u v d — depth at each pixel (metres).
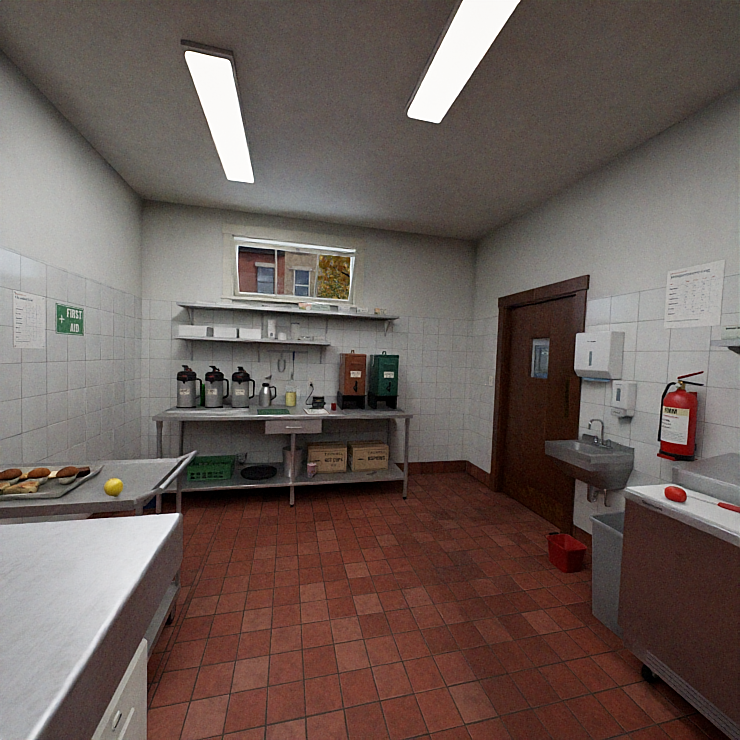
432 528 2.872
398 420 4.090
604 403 2.473
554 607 1.999
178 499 1.765
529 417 3.305
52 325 2.117
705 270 1.885
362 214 3.540
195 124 2.216
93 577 0.158
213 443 3.613
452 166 2.598
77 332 2.363
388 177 2.790
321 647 1.671
